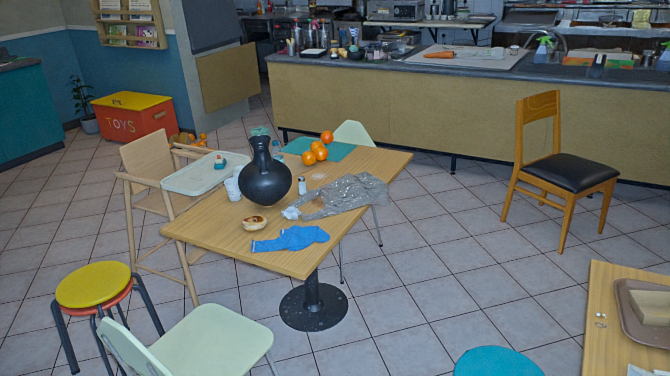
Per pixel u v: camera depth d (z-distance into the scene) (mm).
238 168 2200
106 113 4616
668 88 2738
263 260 1634
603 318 1307
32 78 4295
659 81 2775
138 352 1300
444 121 3540
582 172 2641
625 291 1395
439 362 2101
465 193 3474
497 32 4746
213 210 1968
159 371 1295
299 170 2271
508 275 2612
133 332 2368
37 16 4722
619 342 1228
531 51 3711
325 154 2326
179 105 4691
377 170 2231
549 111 2894
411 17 5195
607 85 2884
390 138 3836
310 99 4052
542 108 2867
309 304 2424
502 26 4689
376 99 3738
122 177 2286
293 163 2350
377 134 3879
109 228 3291
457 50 3804
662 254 2708
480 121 3404
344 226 1803
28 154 4456
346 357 2154
